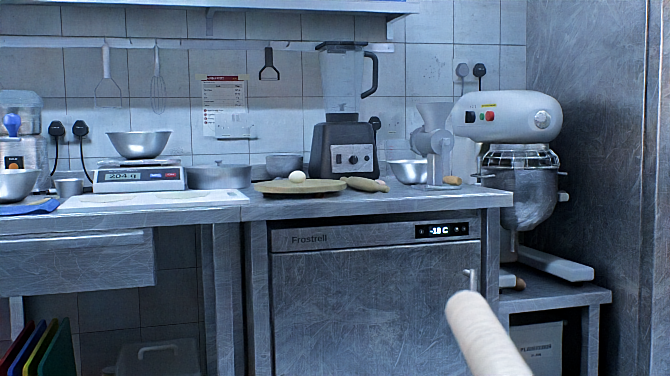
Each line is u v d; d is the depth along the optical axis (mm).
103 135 2093
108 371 2032
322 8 2000
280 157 2078
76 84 2057
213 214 1510
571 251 2221
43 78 2030
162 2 1871
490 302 1762
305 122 2272
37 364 1647
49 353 1646
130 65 2096
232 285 2179
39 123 1897
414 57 2360
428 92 2388
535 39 2380
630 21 1895
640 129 1873
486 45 2434
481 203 1699
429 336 1730
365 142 2058
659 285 1854
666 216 1838
